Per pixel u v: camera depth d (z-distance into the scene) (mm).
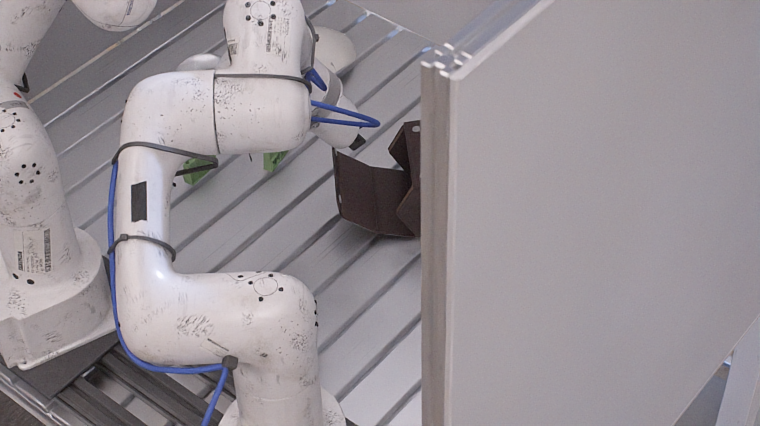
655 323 1226
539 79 794
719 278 1341
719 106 1095
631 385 1253
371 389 1492
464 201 785
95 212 1695
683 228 1165
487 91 746
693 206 1160
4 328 1434
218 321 1162
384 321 1562
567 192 909
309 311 1183
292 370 1199
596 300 1060
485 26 751
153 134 1225
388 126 1817
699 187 1150
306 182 1729
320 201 1704
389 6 1951
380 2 1959
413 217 1632
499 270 873
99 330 1504
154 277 1176
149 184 1209
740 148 1198
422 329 877
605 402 1208
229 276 1187
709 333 1409
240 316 1163
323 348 1548
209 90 1238
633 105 937
